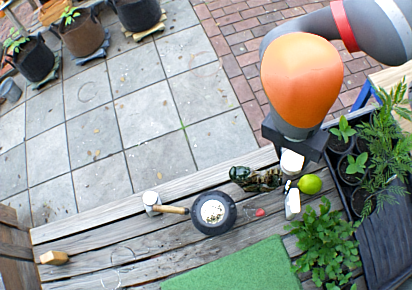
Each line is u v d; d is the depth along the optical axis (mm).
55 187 1856
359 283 679
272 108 477
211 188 929
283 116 461
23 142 2058
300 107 411
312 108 412
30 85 2266
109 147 1891
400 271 649
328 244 656
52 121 2063
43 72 2048
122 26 2156
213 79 1946
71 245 863
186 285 766
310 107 409
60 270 837
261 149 878
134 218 864
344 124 720
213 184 864
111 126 1947
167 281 772
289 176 834
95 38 2000
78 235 872
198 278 768
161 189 884
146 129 1891
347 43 400
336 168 813
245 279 747
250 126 1789
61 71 2241
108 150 1884
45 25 2139
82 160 1893
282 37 413
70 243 866
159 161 1796
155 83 2021
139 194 889
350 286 645
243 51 1994
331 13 397
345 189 786
